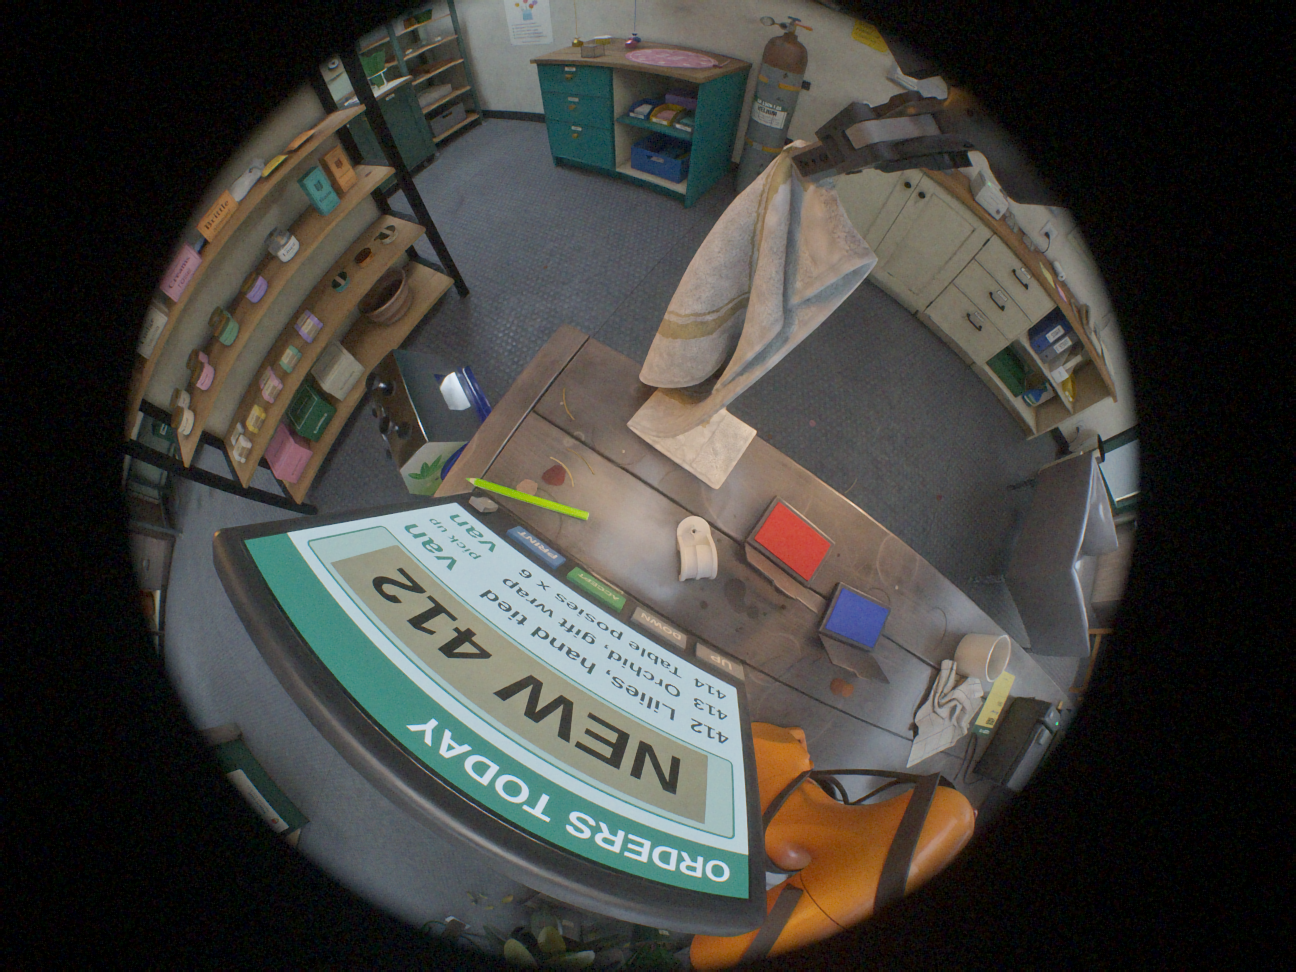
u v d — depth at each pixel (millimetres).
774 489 525
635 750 159
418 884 905
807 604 409
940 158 79
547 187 1861
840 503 520
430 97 1608
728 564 503
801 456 1488
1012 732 341
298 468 1277
